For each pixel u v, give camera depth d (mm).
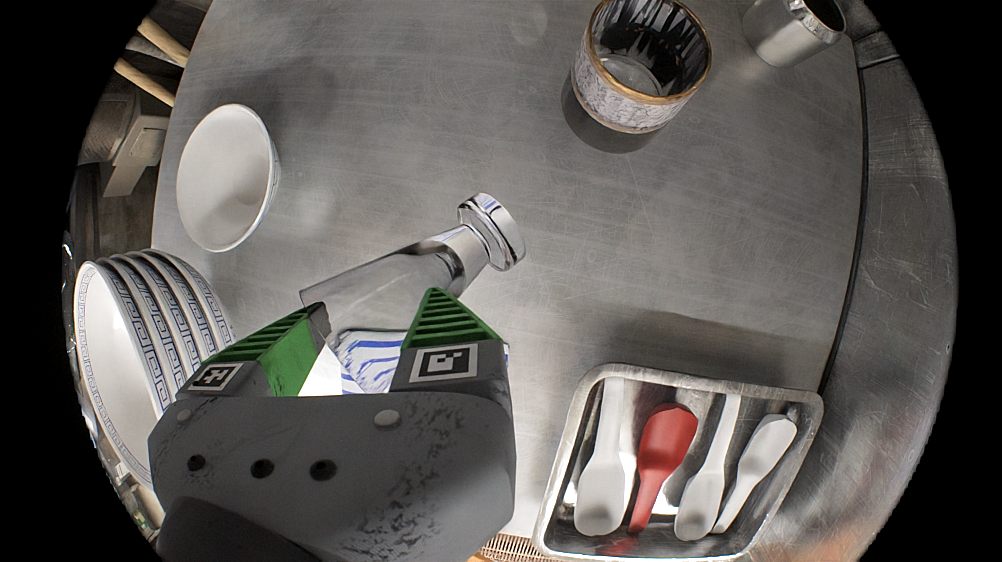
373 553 62
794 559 264
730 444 351
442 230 346
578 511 349
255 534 53
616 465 349
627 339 347
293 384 151
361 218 350
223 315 307
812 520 270
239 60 337
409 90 332
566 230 339
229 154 331
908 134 213
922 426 152
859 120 296
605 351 349
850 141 302
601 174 330
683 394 348
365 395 99
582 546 342
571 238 339
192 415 89
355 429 86
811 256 323
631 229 334
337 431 85
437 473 77
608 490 357
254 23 330
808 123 306
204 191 324
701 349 343
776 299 331
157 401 198
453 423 90
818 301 328
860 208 316
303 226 355
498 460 85
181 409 93
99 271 187
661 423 342
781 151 313
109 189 693
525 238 342
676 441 343
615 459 344
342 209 350
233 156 334
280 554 53
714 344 341
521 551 1308
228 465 72
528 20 316
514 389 360
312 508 64
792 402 331
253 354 138
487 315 353
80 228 517
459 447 83
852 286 322
